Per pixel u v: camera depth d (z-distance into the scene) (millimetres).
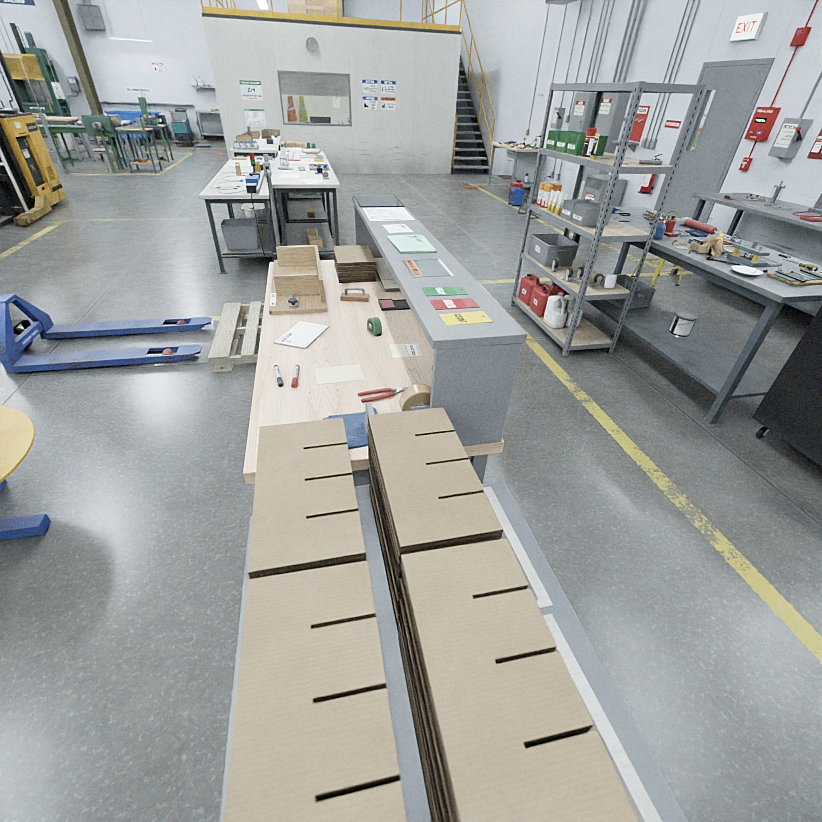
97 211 6983
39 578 1841
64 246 5476
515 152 8854
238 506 2189
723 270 2636
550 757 540
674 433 2793
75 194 7945
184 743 1398
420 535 804
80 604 1755
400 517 837
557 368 3416
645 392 3176
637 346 3769
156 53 15028
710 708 1529
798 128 4306
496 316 1192
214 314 4010
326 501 863
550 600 1036
